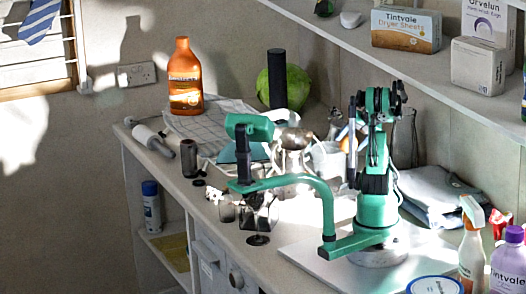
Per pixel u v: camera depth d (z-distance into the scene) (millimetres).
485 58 2479
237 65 3623
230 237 2742
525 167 2717
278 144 2815
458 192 2874
